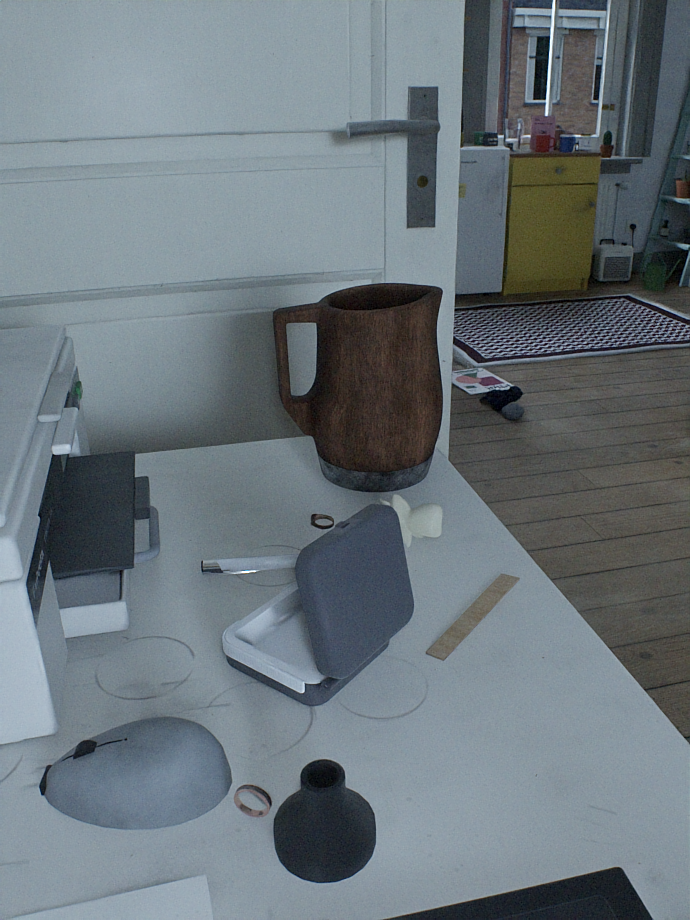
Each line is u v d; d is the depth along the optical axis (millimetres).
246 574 633
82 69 939
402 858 392
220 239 1057
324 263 1108
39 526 481
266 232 1070
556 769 443
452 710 489
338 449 742
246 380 1151
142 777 404
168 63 961
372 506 500
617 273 5010
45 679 449
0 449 480
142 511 605
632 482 2438
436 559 650
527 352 3654
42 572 473
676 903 364
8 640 432
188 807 411
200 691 508
